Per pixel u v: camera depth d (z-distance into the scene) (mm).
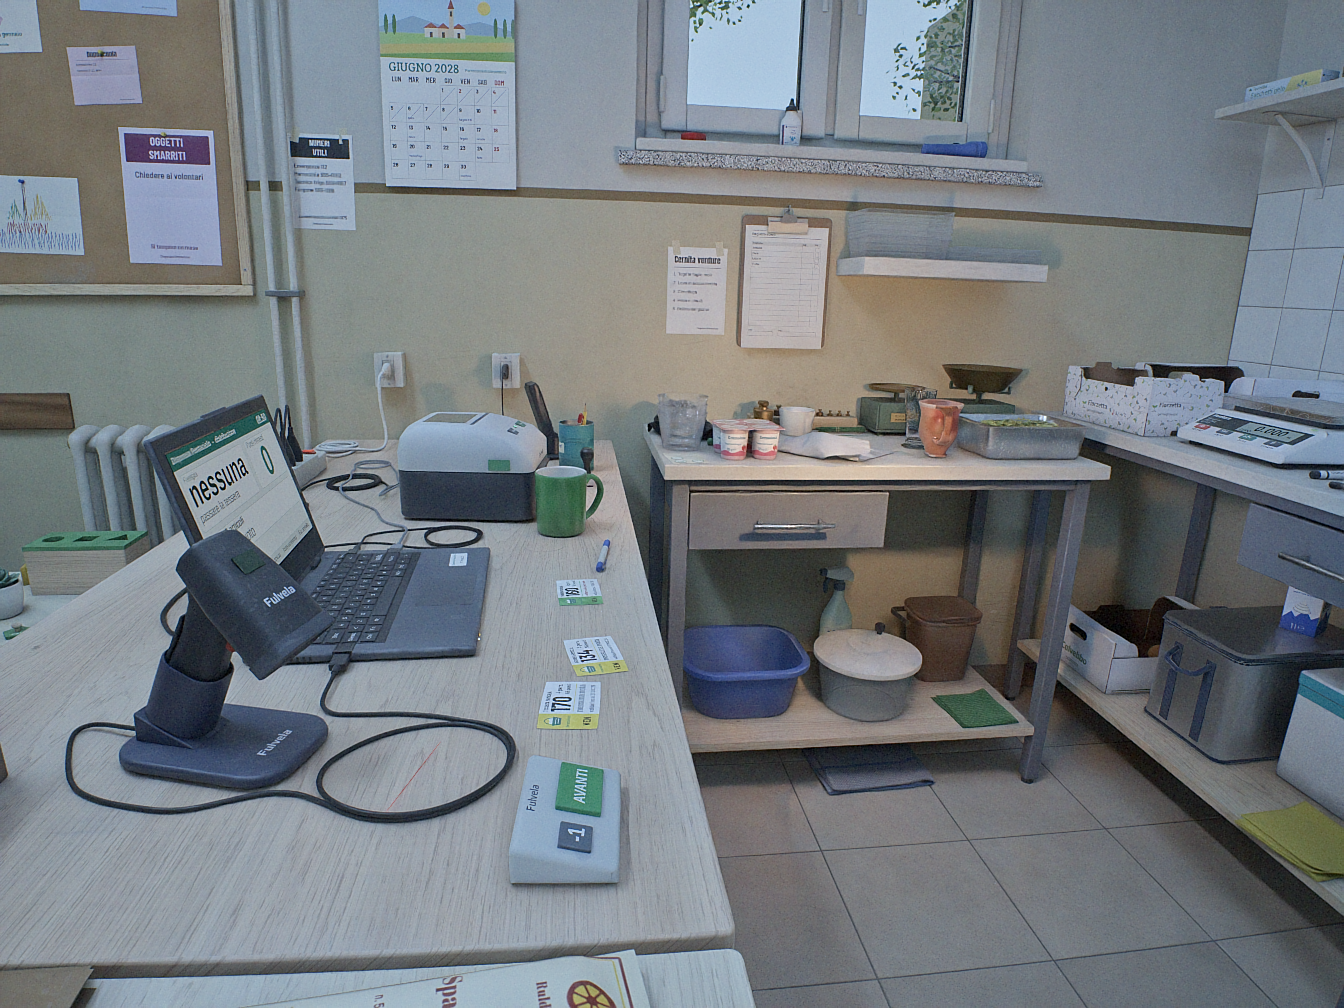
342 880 495
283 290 1809
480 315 1916
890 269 1800
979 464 1629
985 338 2078
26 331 1800
